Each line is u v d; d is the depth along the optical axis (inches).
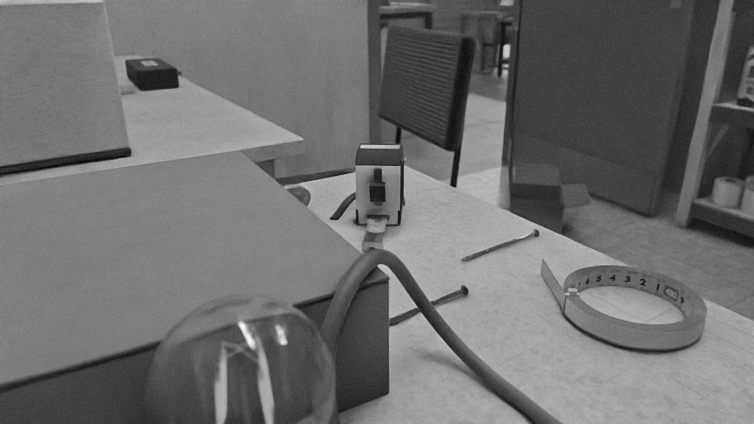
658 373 12.08
